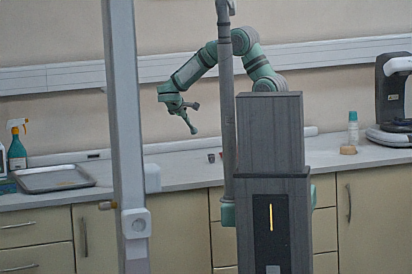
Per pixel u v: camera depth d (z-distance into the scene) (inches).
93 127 192.15
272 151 147.94
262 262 150.43
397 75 190.34
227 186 155.51
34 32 186.52
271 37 199.02
